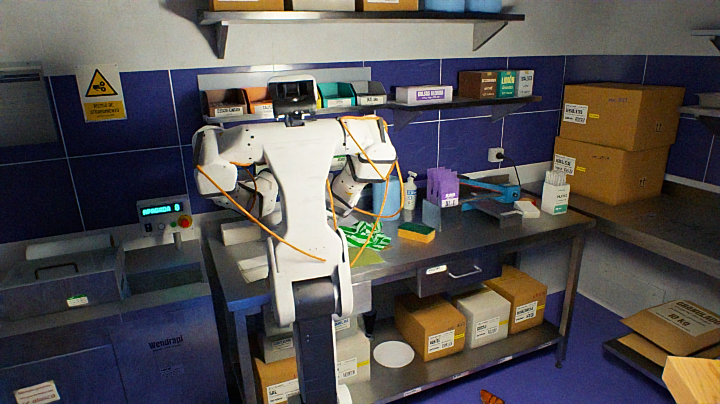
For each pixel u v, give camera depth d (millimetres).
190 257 1883
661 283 2666
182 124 1952
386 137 1261
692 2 2258
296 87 1163
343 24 2097
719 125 2196
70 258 1637
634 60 2608
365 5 1851
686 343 2003
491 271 1984
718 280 2356
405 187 2347
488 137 2628
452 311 2306
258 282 1662
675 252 1872
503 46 2481
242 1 1670
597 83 2575
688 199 2384
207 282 1674
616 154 2276
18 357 1393
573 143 2516
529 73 2306
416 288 1882
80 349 1464
